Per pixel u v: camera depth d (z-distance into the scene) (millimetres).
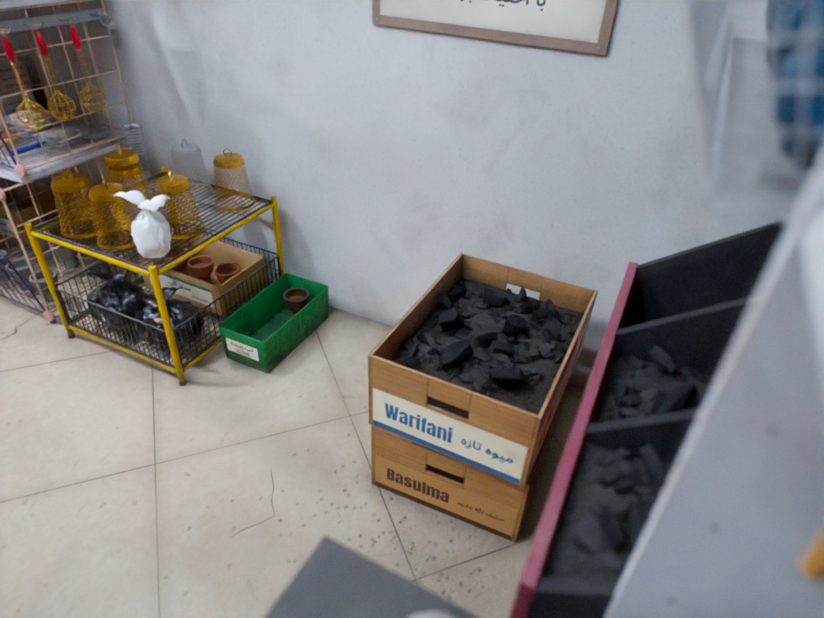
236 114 1520
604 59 1073
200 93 1536
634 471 636
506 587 1047
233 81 1469
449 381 1048
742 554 387
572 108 1143
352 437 1323
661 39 1017
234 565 1057
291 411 1381
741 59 661
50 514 1125
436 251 1469
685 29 994
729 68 600
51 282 1461
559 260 1330
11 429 1295
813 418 315
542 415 915
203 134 1608
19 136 1567
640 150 1129
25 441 1269
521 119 1199
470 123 1252
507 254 1382
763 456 341
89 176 1929
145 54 1549
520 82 1161
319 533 1119
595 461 676
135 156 1371
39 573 1028
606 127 1134
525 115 1191
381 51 1255
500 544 1117
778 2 639
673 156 1108
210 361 1514
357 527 1133
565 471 644
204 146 1630
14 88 1713
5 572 1027
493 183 1302
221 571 1047
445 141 1299
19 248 1936
